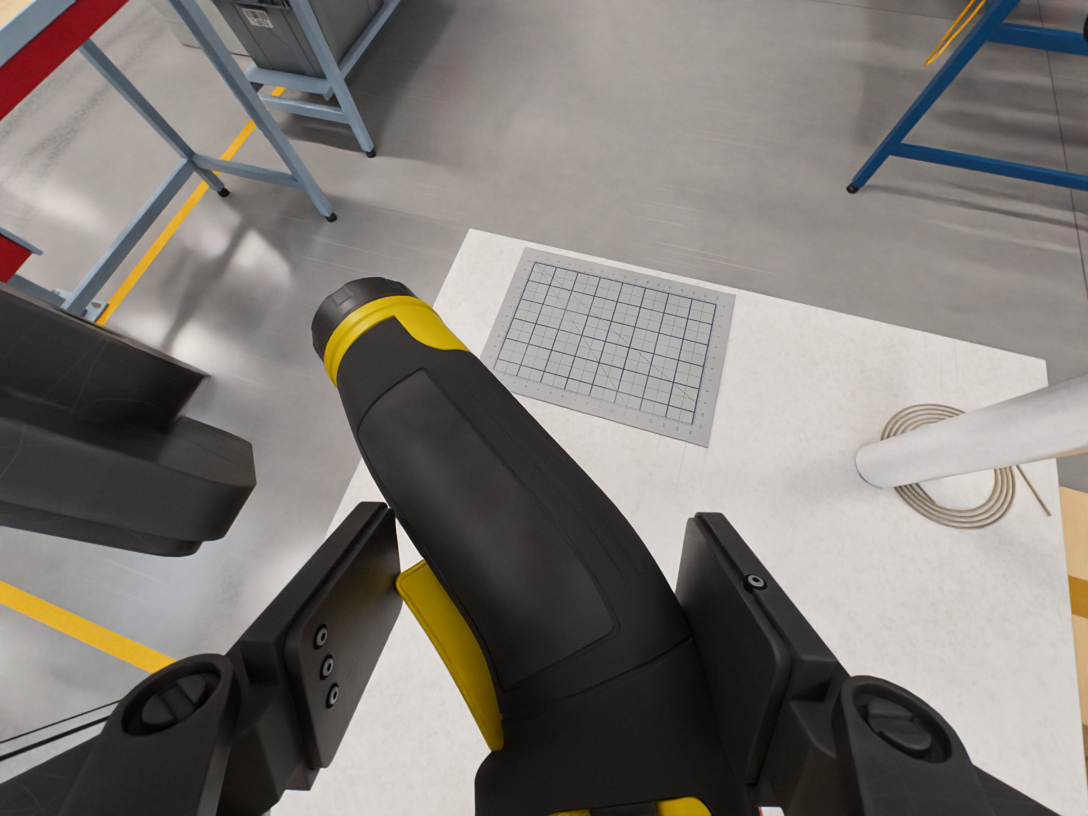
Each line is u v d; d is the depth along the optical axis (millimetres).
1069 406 202
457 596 86
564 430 374
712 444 364
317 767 63
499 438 94
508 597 78
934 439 277
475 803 73
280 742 55
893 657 303
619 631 74
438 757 293
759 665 59
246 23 1442
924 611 312
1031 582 316
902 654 303
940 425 277
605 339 401
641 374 387
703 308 409
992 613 310
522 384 388
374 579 81
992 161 1320
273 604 59
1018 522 331
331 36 1516
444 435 93
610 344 399
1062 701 289
